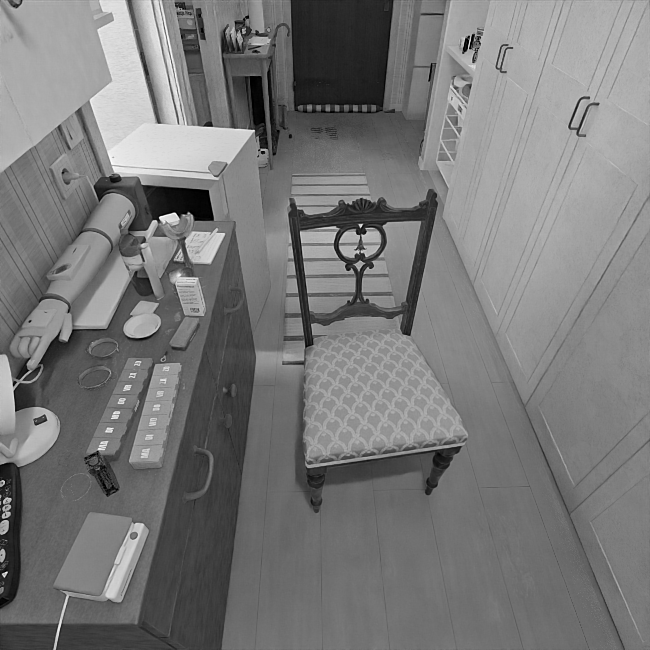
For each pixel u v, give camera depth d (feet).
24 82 1.919
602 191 4.107
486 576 4.281
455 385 6.042
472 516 4.719
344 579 4.259
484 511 4.759
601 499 4.154
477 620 4.005
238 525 4.632
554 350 4.996
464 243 8.002
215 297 3.406
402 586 4.215
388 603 4.108
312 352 4.485
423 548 4.475
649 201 3.515
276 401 5.822
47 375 2.816
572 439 4.643
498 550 4.461
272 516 4.707
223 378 3.682
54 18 2.139
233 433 4.093
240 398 4.493
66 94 2.256
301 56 13.293
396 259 8.231
